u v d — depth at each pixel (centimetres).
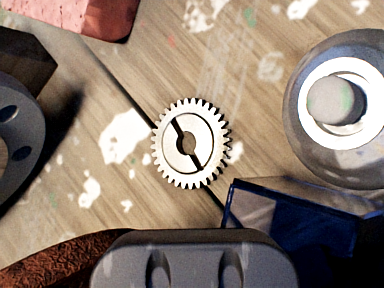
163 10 45.5
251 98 41.5
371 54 21.1
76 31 42.3
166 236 14.0
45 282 27.4
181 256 13.0
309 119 21.7
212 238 13.6
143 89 46.2
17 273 27.3
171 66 45.0
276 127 40.5
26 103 42.8
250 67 41.6
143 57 46.3
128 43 47.1
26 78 49.2
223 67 42.7
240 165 41.8
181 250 13.0
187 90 44.2
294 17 40.1
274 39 40.8
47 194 51.0
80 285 30.4
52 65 50.1
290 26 40.2
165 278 13.2
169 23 45.2
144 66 46.3
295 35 40.0
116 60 47.6
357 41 21.7
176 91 44.7
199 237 13.8
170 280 13.0
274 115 40.6
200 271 13.0
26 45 49.4
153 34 45.9
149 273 13.1
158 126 44.7
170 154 43.7
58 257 28.5
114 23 44.9
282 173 40.2
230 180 42.2
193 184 43.2
